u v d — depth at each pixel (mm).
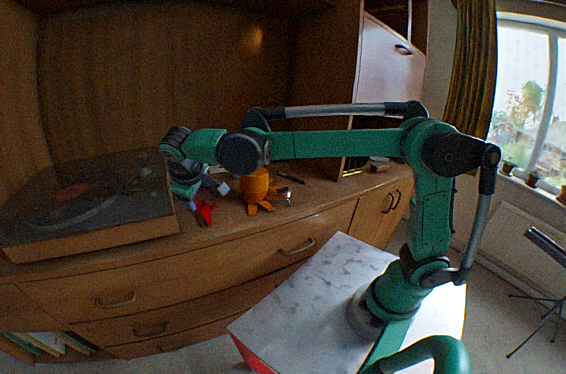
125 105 517
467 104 917
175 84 581
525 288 649
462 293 337
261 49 675
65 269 228
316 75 675
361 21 453
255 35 633
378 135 190
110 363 405
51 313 216
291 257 598
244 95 735
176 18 463
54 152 417
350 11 458
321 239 645
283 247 550
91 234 266
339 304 363
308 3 499
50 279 209
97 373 328
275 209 523
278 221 485
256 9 568
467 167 135
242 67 676
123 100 506
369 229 854
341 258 499
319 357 250
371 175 798
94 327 302
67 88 370
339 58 564
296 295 387
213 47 583
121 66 450
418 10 628
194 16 489
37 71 271
